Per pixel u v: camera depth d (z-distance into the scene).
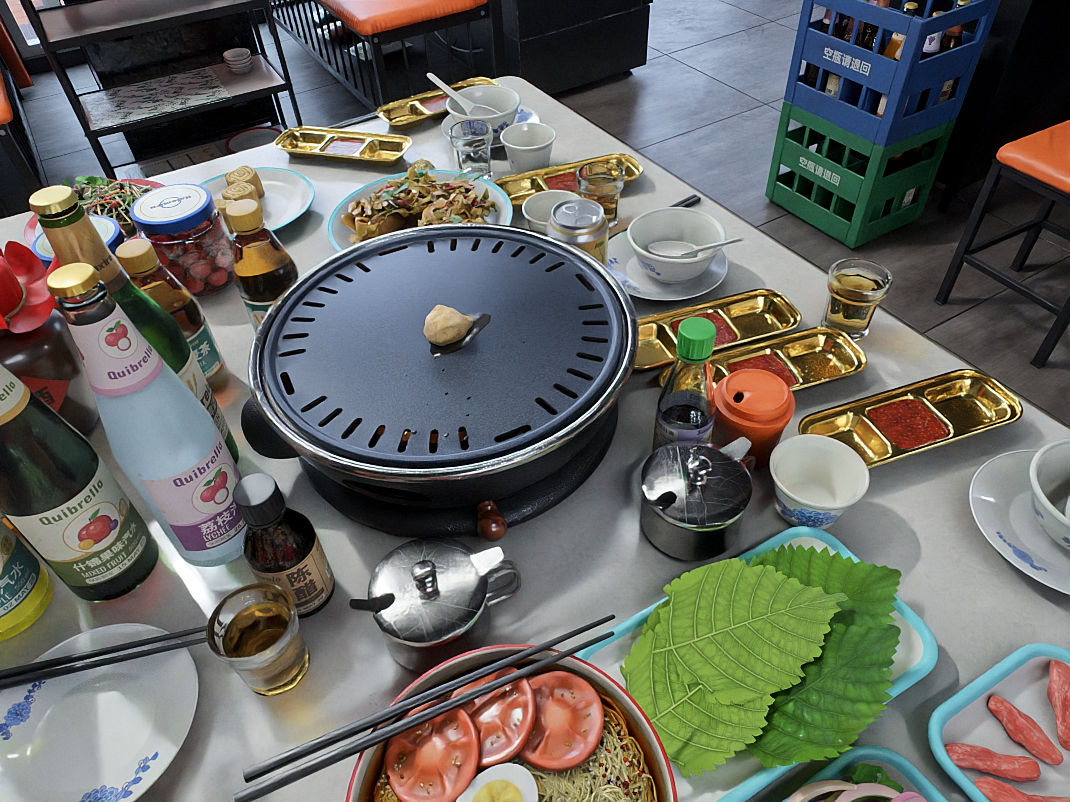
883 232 2.221
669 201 1.027
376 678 0.574
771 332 0.803
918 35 1.778
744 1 3.646
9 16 3.264
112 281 0.567
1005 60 1.978
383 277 0.751
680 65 3.168
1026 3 1.886
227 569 0.648
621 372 0.637
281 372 0.663
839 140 2.081
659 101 2.943
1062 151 1.662
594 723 0.464
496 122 1.110
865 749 0.504
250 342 0.859
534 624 0.599
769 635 0.545
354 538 0.665
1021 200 2.340
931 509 0.659
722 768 0.514
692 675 0.537
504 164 1.119
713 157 2.620
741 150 2.644
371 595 0.556
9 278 0.659
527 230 0.795
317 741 0.451
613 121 2.845
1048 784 0.500
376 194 1.008
